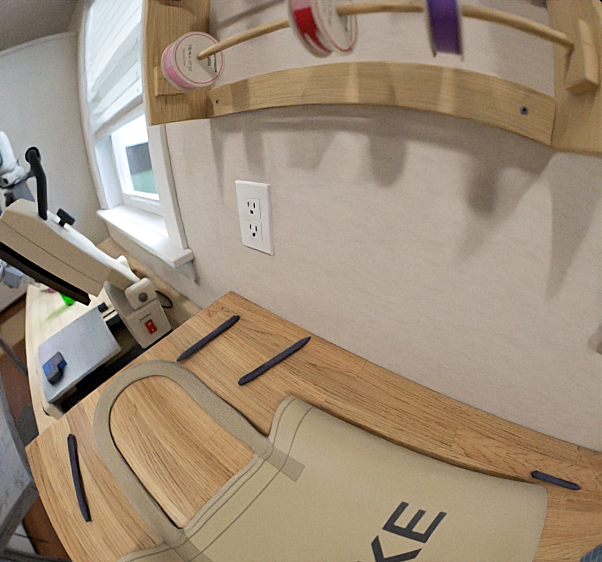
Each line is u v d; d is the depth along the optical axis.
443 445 0.233
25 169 0.605
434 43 0.077
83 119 0.738
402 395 0.305
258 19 0.177
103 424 0.242
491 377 0.237
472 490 0.138
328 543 0.151
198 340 0.395
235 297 0.493
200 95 0.267
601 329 0.112
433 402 0.289
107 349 0.422
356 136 0.211
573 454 0.137
